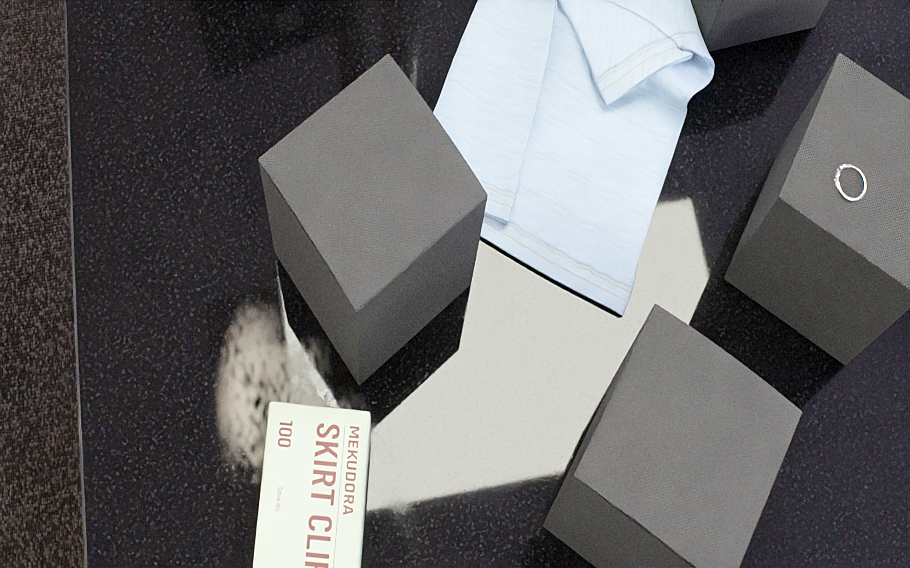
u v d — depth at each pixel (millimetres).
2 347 1651
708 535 585
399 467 709
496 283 753
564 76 798
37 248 1705
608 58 788
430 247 631
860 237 647
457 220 636
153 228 750
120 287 735
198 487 696
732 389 611
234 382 719
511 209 757
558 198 772
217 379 719
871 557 709
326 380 724
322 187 634
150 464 699
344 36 807
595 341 744
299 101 788
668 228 775
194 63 792
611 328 748
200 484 697
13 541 1561
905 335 760
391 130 648
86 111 775
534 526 702
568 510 644
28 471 1594
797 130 725
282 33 805
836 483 723
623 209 773
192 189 761
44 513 1577
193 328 729
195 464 701
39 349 1654
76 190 755
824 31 837
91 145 767
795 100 815
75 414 1626
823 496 720
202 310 734
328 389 722
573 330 746
